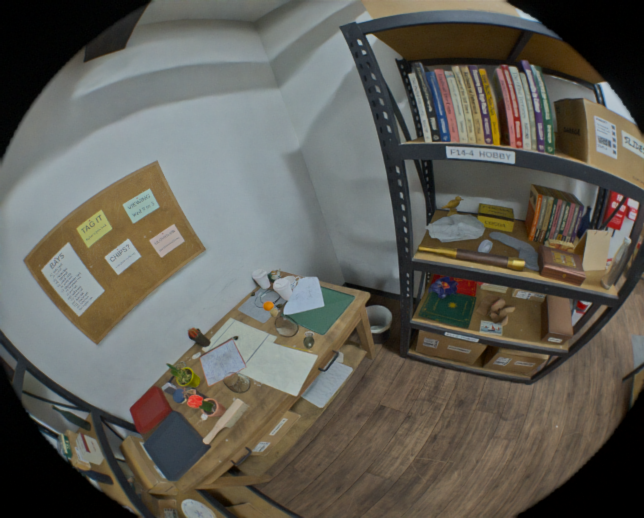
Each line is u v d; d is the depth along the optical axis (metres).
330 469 0.817
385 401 1.222
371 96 0.461
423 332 1.215
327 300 1.101
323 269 1.943
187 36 0.373
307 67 0.869
